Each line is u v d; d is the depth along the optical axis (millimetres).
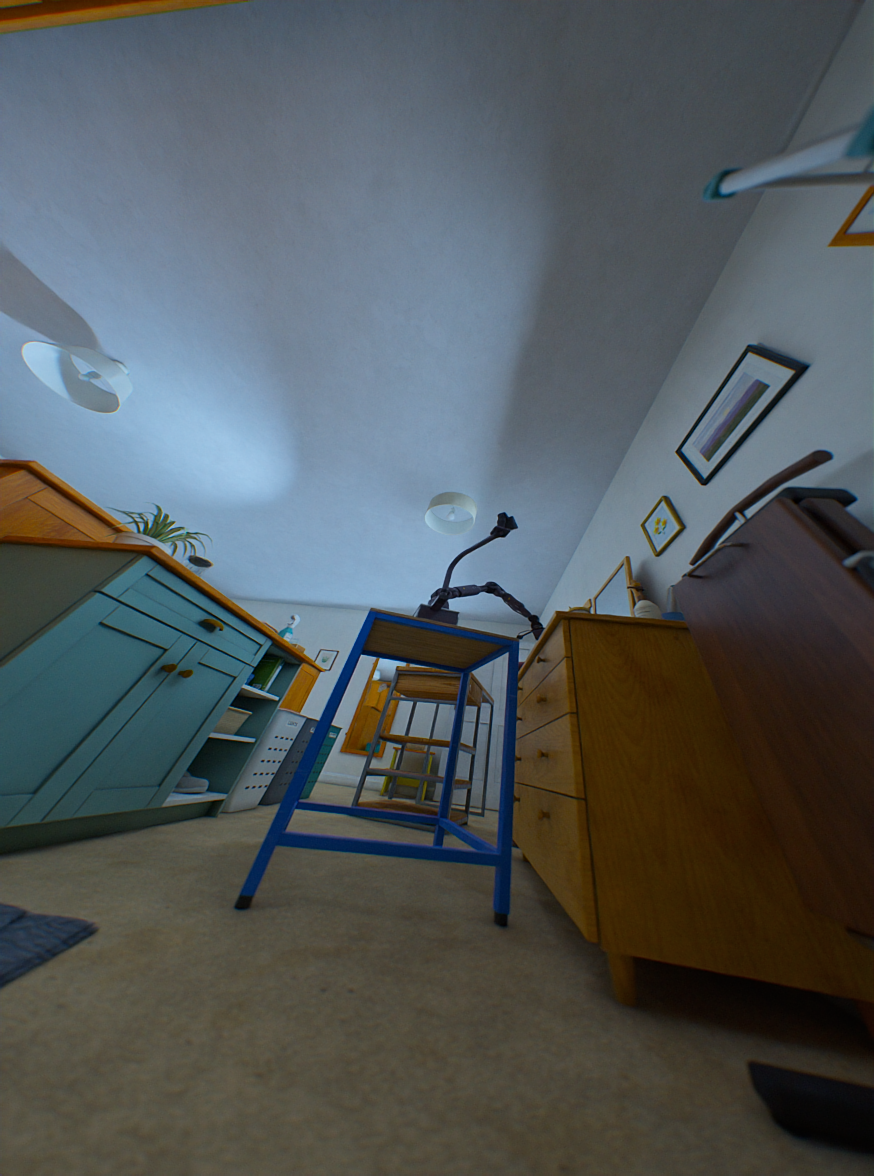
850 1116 321
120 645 798
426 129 1016
